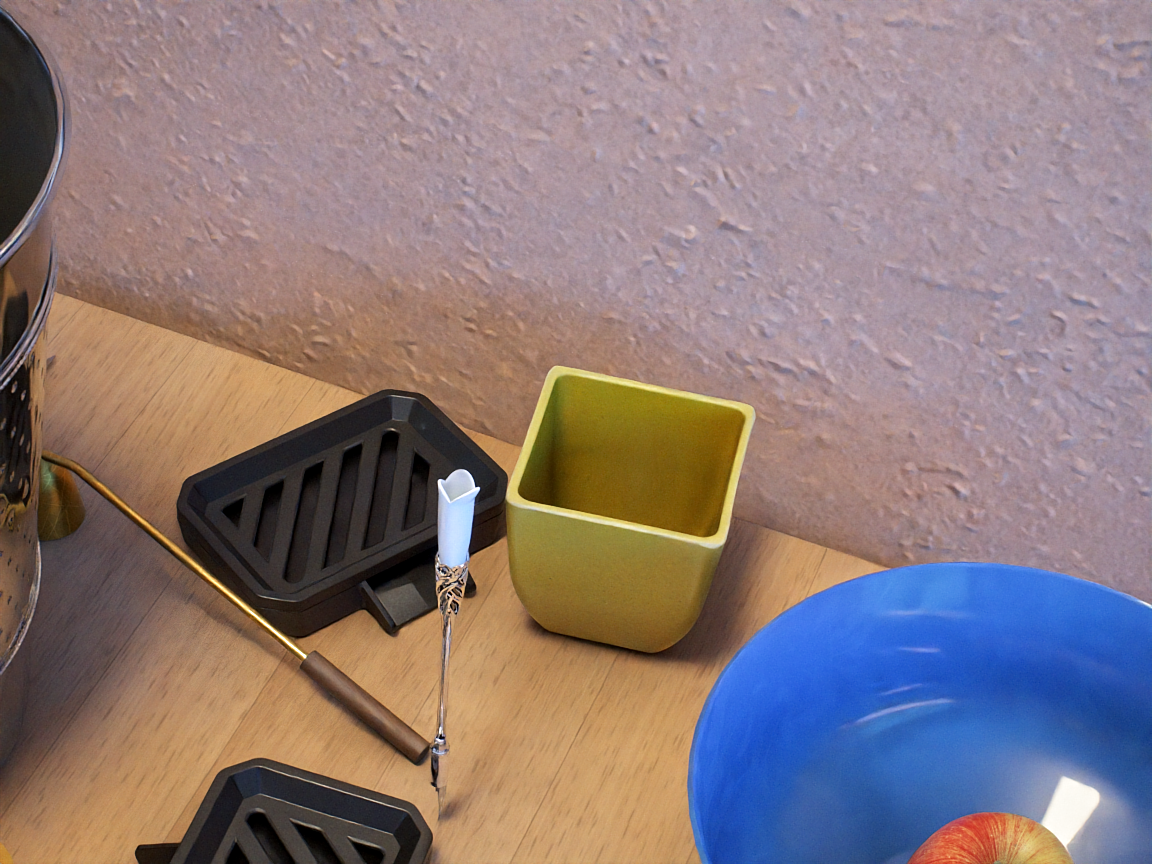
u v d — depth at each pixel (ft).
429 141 3.280
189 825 2.893
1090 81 2.838
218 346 3.569
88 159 3.543
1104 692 2.952
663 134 3.127
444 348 3.524
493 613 3.215
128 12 3.326
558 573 3.041
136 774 2.943
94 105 3.466
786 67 2.989
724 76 3.032
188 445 3.399
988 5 2.823
